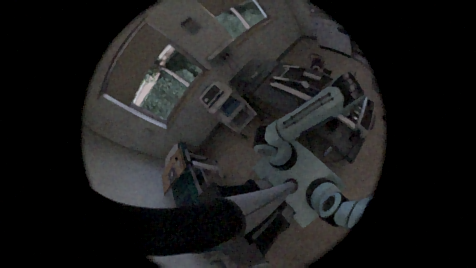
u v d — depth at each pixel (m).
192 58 1.412
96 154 0.687
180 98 1.735
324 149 1.023
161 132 1.711
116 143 1.227
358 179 0.583
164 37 0.900
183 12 0.723
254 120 1.850
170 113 1.786
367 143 0.613
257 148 0.461
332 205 0.196
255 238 0.160
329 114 0.229
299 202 0.423
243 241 0.160
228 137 2.065
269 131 0.410
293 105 0.870
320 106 0.240
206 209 0.068
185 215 0.051
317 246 0.488
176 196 1.376
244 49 1.557
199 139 2.273
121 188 0.834
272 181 0.563
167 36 0.940
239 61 1.673
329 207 0.203
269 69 1.225
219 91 1.283
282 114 1.565
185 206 0.062
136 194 0.992
